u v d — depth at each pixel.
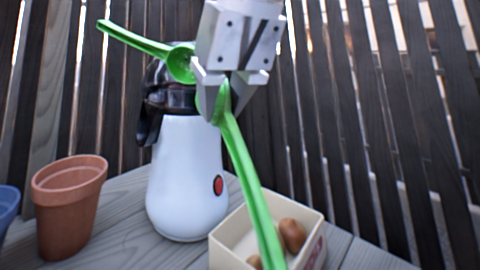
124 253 0.319
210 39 0.212
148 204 0.367
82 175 0.397
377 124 0.644
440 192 0.543
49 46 0.446
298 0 0.861
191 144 0.361
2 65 0.451
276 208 0.371
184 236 0.330
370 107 0.661
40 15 0.509
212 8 0.216
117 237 0.346
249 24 0.216
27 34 0.488
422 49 0.597
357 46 0.704
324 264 0.299
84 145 0.522
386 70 0.645
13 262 0.307
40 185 0.352
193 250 0.322
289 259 0.304
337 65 0.737
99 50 0.583
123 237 0.346
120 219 0.383
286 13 0.896
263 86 0.896
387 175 0.615
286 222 0.324
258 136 0.884
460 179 0.523
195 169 0.356
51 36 0.452
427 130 0.572
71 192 0.312
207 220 0.337
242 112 0.918
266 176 0.839
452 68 0.555
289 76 0.848
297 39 0.844
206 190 0.353
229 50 0.216
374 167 0.637
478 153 0.510
